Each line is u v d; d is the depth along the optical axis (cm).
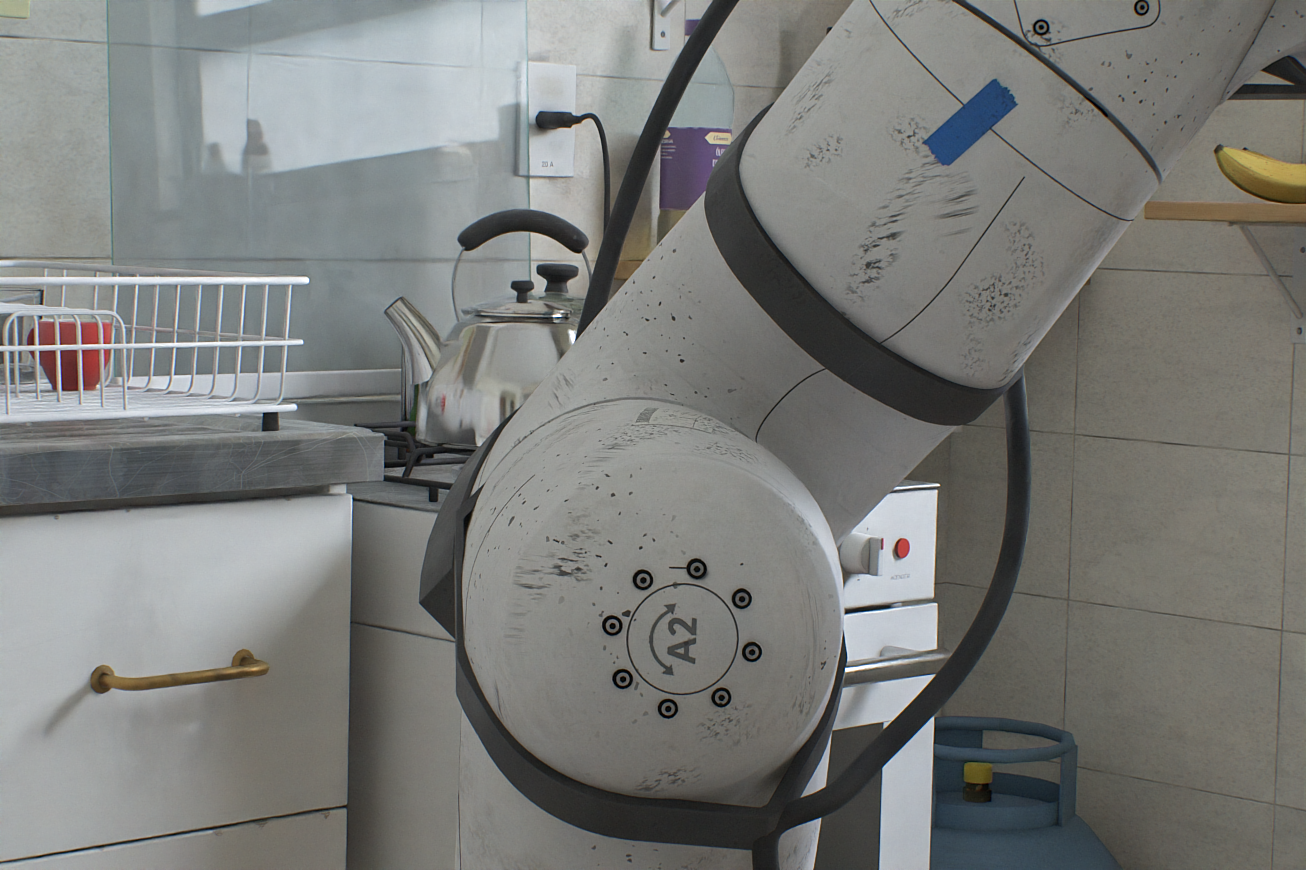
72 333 234.2
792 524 78.2
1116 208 86.2
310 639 225.9
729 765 78.3
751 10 327.9
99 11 266.8
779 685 77.6
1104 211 85.8
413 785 231.0
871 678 243.4
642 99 316.8
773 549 77.5
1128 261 338.5
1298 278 321.4
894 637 254.5
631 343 90.3
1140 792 340.3
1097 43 83.8
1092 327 342.6
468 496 91.1
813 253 84.8
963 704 359.0
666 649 76.4
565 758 78.5
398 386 282.2
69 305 266.9
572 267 273.2
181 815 218.4
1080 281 87.5
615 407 86.4
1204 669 333.2
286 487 225.8
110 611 212.5
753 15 328.2
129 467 210.3
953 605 359.5
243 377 269.1
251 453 218.0
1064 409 346.1
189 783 218.7
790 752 79.9
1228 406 329.4
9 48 260.4
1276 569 325.7
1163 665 337.3
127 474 210.3
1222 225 329.0
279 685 224.1
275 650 223.6
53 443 209.2
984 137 83.7
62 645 209.8
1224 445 330.0
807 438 90.3
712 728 77.3
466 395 234.4
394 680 232.2
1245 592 328.8
